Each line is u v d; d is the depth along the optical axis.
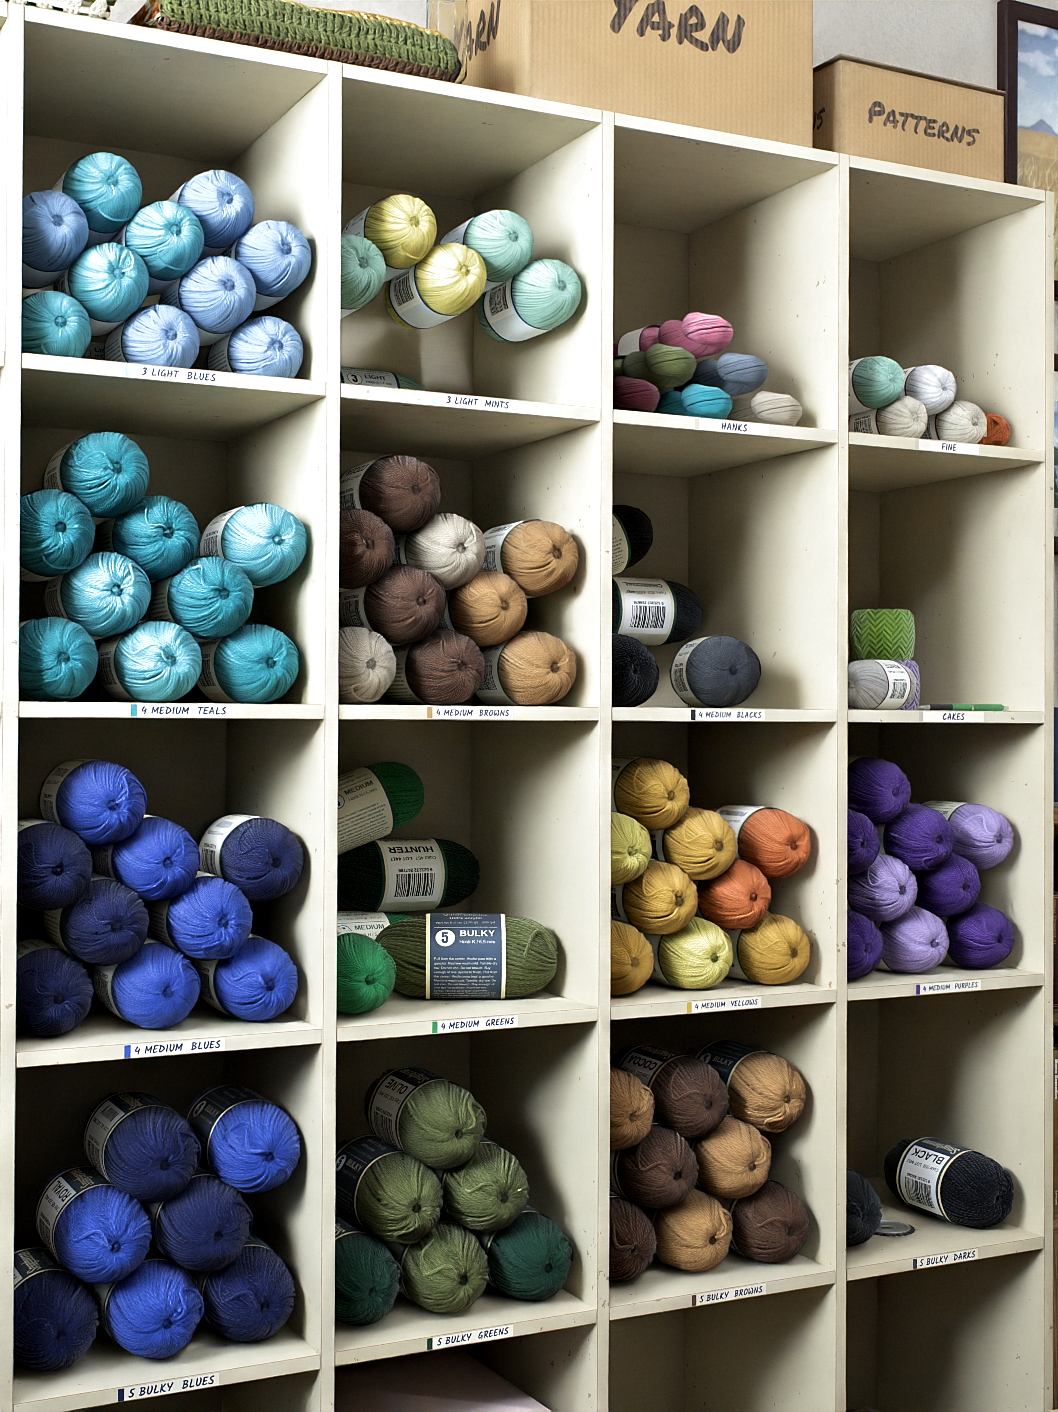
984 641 2.479
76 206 1.832
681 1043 2.526
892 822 2.341
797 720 2.195
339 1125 2.295
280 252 1.919
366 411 2.015
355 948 1.975
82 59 1.886
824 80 2.329
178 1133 1.885
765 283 2.371
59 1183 1.937
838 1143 2.216
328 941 1.918
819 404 2.261
